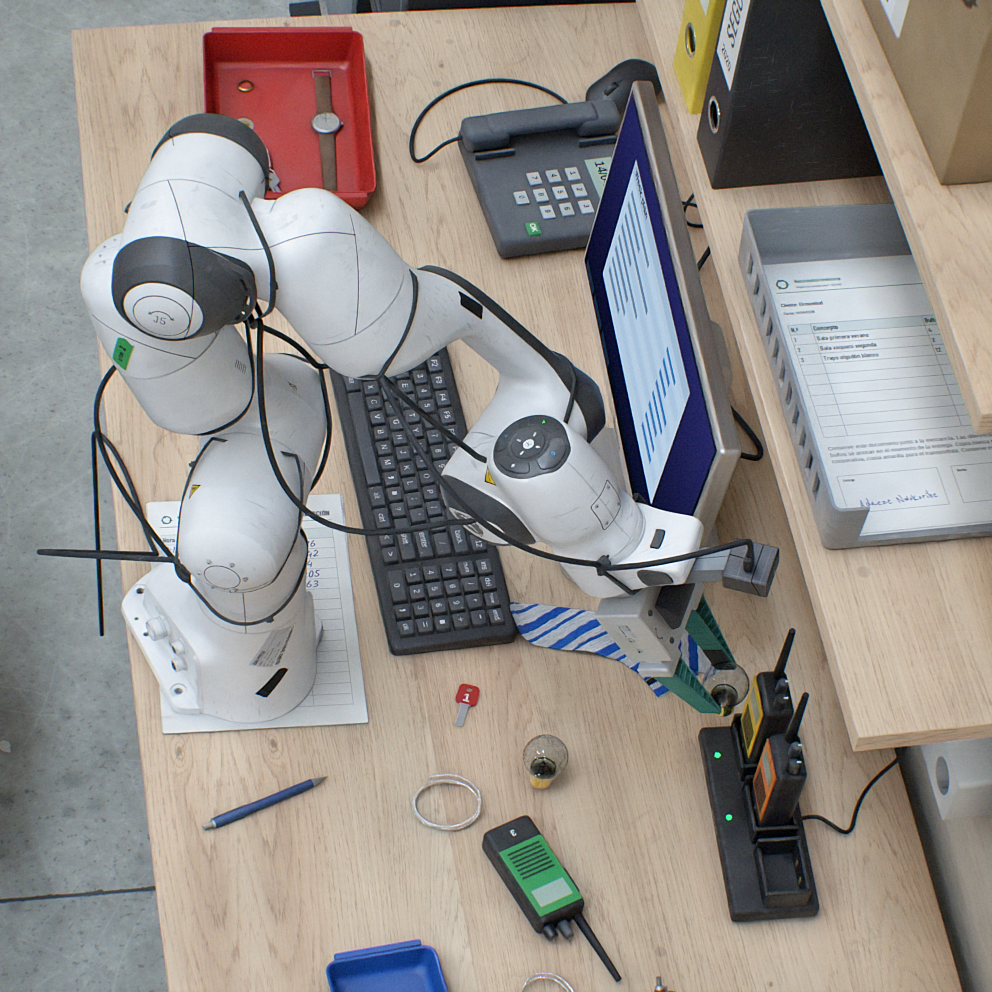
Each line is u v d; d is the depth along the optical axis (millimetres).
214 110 3250
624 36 3415
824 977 2612
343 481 2932
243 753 2707
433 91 3318
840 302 2316
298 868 2632
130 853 3457
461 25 3398
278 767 2701
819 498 2146
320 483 2927
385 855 2651
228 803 2670
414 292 2275
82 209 4141
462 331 2340
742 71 2273
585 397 2444
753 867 2655
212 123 2261
